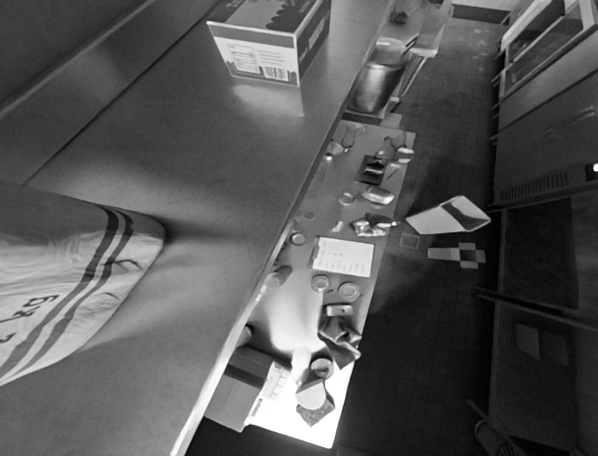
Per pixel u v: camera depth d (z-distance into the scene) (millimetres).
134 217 107
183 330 108
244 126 161
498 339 1167
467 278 1487
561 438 1010
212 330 108
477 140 1967
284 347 561
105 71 156
